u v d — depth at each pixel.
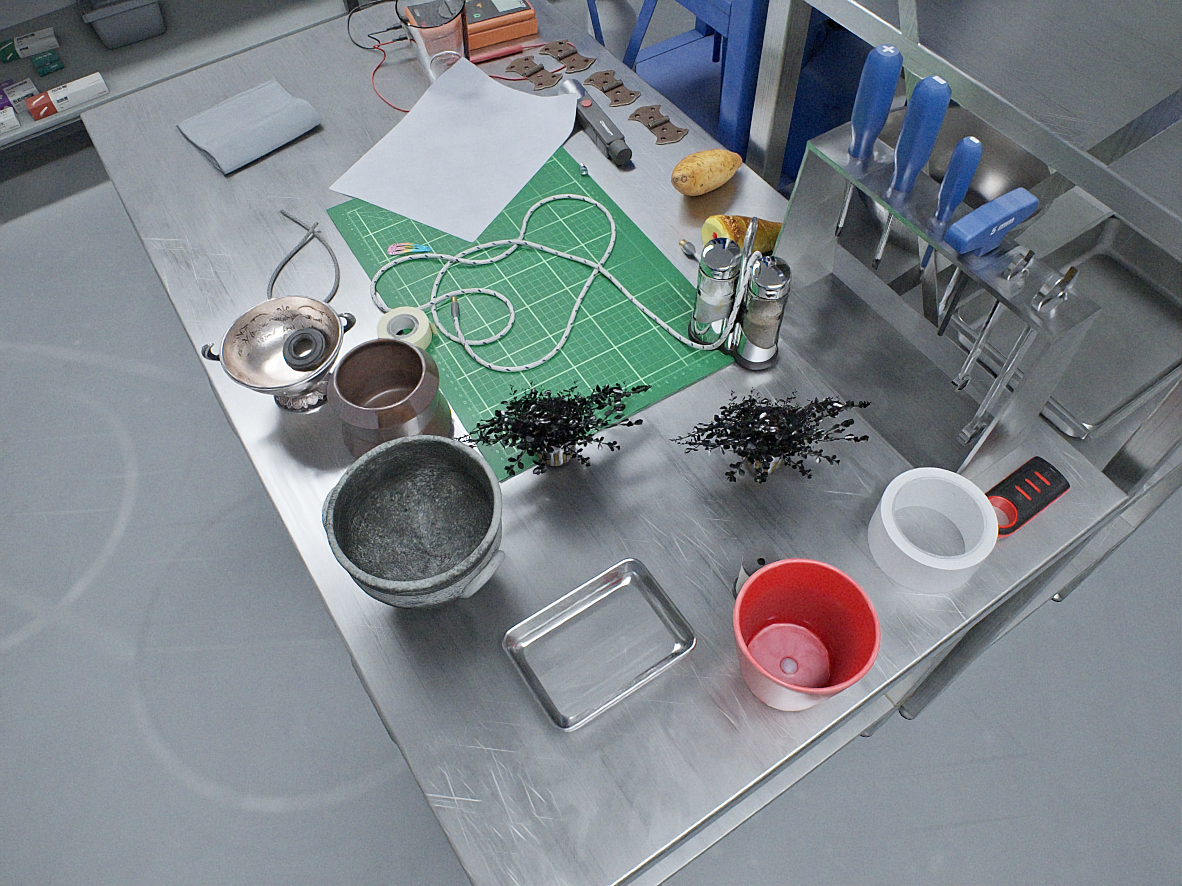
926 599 0.756
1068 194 1.197
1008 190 1.163
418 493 0.764
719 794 0.668
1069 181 0.737
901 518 0.801
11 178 2.344
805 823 1.392
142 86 2.167
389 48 1.246
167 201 1.068
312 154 1.113
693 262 0.991
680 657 0.709
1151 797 1.398
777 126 1.051
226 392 0.897
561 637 0.740
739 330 0.876
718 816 0.679
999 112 0.760
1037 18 0.825
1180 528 1.678
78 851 1.379
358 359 0.832
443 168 1.086
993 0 0.843
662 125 1.129
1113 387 1.001
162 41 2.278
